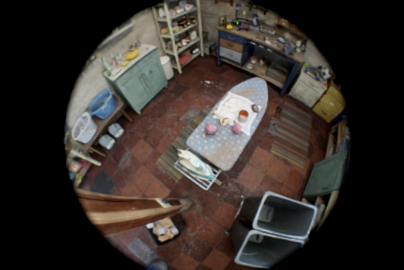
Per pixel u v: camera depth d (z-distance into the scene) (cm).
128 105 215.7
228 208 159.4
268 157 183.5
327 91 159.8
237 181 172.9
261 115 108.6
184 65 266.7
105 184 172.1
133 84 171.1
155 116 216.8
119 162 187.0
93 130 157.5
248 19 181.6
